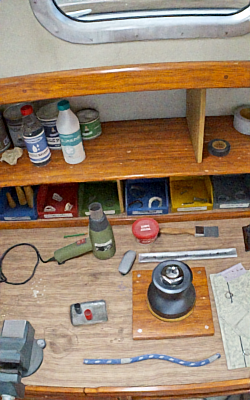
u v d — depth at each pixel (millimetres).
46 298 1008
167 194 1196
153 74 683
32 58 667
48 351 884
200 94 833
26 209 1284
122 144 1080
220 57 670
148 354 851
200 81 692
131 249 1120
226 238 1120
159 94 1112
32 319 959
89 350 882
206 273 1031
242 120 1049
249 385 778
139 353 867
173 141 1071
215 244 1106
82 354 874
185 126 1128
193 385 774
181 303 876
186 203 1231
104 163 1018
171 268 859
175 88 705
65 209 1248
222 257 1059
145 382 807
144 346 880
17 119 1029
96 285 1032
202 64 669
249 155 996
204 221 1181
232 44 643
